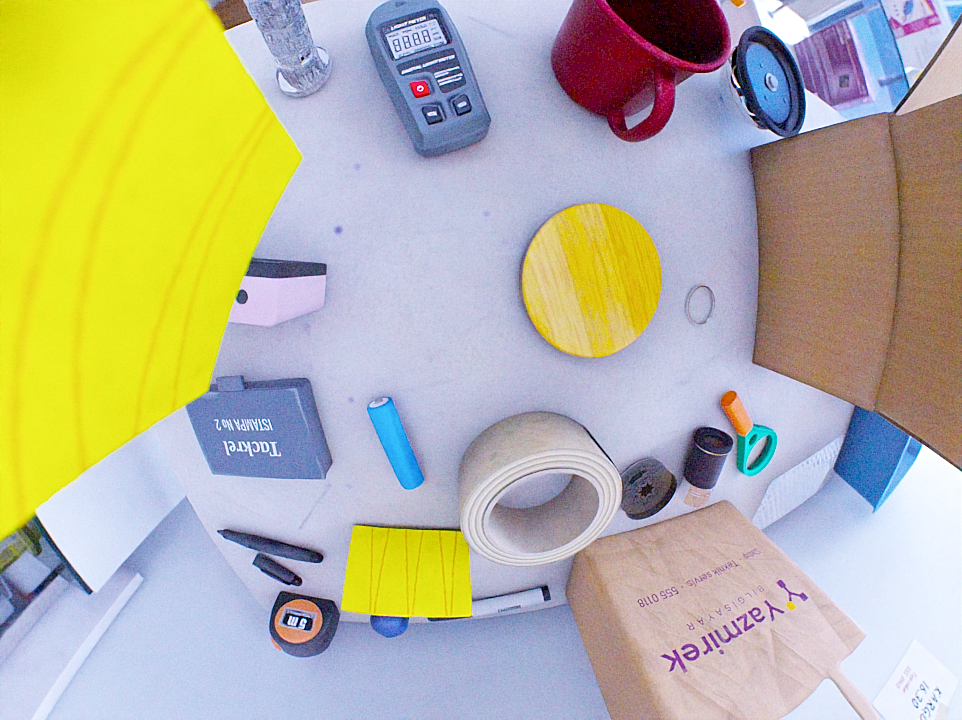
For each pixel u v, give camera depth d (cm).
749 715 6.8
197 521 38.1
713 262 19.9
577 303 18.0
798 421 26.8
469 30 13.9
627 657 13.9
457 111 13.2
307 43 10.5
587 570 22.4
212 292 5.1
